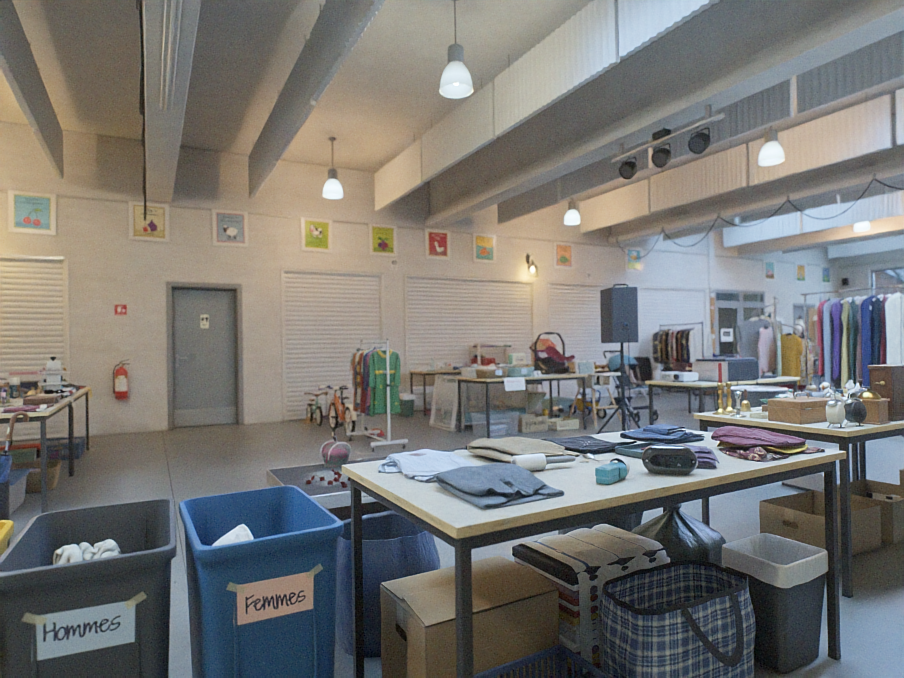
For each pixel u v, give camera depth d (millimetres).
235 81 6456
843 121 7183
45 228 7621
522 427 7409
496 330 11045
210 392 8713
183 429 8352
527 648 1829
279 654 1473
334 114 7411
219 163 8682
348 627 2086
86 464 5839
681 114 5473
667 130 5690
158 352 8250
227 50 5788
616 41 4612
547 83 5355
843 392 3716
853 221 11119
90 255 7874
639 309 12798
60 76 6268
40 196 7600
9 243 7452
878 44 5086
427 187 10346
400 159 8505
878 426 2603
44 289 7648
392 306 9985
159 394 8248
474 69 6275
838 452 2014
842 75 5351
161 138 5852
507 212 10338
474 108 6550
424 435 7375
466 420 7762
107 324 7956
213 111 7253
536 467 1785
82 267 7828
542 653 1792
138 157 8170
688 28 5380
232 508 1904
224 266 8692
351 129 7927
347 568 2086
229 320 8859
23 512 4101
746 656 1814
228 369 8840
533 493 1512
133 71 6186
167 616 1406
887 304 6677
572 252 11895
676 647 1667
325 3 4764
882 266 15636
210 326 8728
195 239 8507
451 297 10588
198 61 5997
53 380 5104
